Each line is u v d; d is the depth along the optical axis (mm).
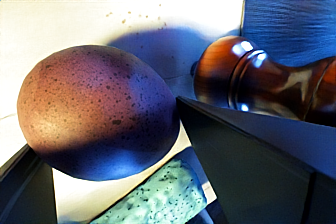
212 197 245
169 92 82
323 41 271
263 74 91
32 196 61
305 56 247
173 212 157
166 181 146
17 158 60
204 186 221
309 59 259
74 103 53
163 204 141
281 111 83
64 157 57
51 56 61
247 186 53
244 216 60
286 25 191
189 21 126
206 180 218
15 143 93
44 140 55
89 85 55
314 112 65
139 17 106
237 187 59
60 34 87
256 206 51
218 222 2344
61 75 55
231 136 54
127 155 63
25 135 59
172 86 138
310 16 217
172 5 114
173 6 115
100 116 55
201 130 73
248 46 103
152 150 71
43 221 62
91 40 97
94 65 59
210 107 70
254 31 164
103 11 94
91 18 92
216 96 105
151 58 120
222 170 66
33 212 58
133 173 76
